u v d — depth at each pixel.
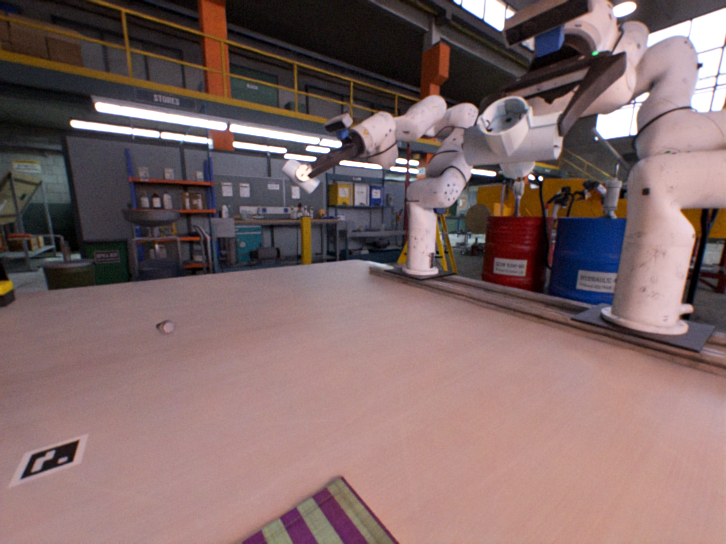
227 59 5.795
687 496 0.267
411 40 9.247
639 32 0.540
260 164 5.250
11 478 0.277
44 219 7.015
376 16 8.125
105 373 0.454
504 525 0.240
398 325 0.658
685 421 0.364
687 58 0.590
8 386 0.418
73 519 0.241
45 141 6.823
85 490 0.266
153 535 0.230
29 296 0.837
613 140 13.345
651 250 0.536
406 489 0.270
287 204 5.606
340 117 0.743
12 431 0.334
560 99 0.469
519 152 0.296
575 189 5.374
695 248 5.008
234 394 0.406
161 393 0.406
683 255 0.522
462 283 0.987
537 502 0.260
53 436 0.328
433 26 8.619
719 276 4.152
